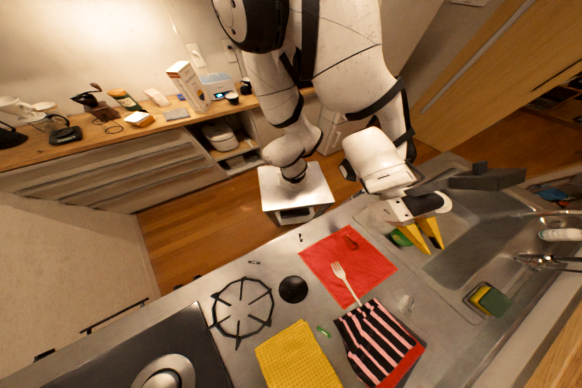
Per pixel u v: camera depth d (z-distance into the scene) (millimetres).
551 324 366
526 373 315
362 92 228
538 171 1820
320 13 173
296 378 362
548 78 1126
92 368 365
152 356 378
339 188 1643
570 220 601
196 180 1398
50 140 741
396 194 265
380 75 217
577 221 599
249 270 489
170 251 1271
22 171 720
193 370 365
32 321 594
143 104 959
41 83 739
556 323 363
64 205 976
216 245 1303
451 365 381
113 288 893
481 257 545
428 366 379
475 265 524
